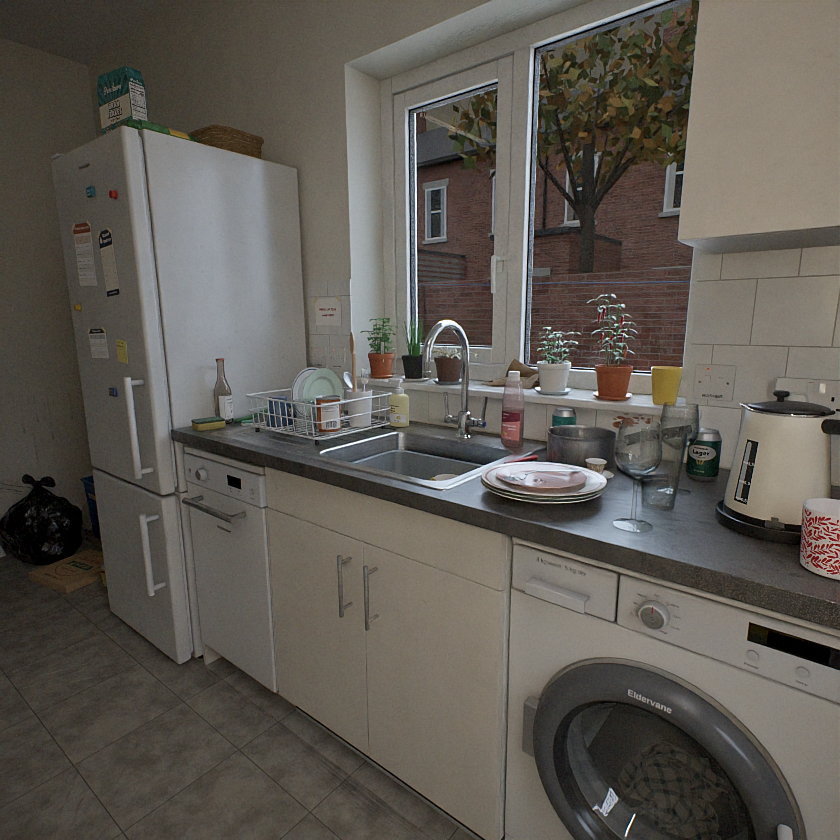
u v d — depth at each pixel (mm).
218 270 1892
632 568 880
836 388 1138
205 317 1875
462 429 1646
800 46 871
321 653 1538
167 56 2569
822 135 870
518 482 1149
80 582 2604
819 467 880
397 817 1408
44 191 2989
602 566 984
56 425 3163
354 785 1504
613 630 992
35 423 3082
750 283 1233
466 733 1227
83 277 1948
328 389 1866
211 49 2351
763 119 914
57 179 1955
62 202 1960
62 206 1966
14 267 2924
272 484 1562
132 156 1637
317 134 2031
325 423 1631
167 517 1854
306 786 1502
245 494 1633
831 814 818
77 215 1898
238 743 1654
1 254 2876
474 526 1120
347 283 2043
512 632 1138
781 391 928
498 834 1233
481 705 1185
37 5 2496
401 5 1711
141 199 1670
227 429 1817
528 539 997
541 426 1621
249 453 1544
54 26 2673
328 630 1500
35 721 1757
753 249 1178
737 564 821
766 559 837
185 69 2495
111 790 1499
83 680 1948
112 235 1754
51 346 3098
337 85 1931
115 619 2334
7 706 1826
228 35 2265
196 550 1900
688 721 884
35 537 2783
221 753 1618
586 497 1065
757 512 915
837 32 841
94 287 1905
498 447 1541
